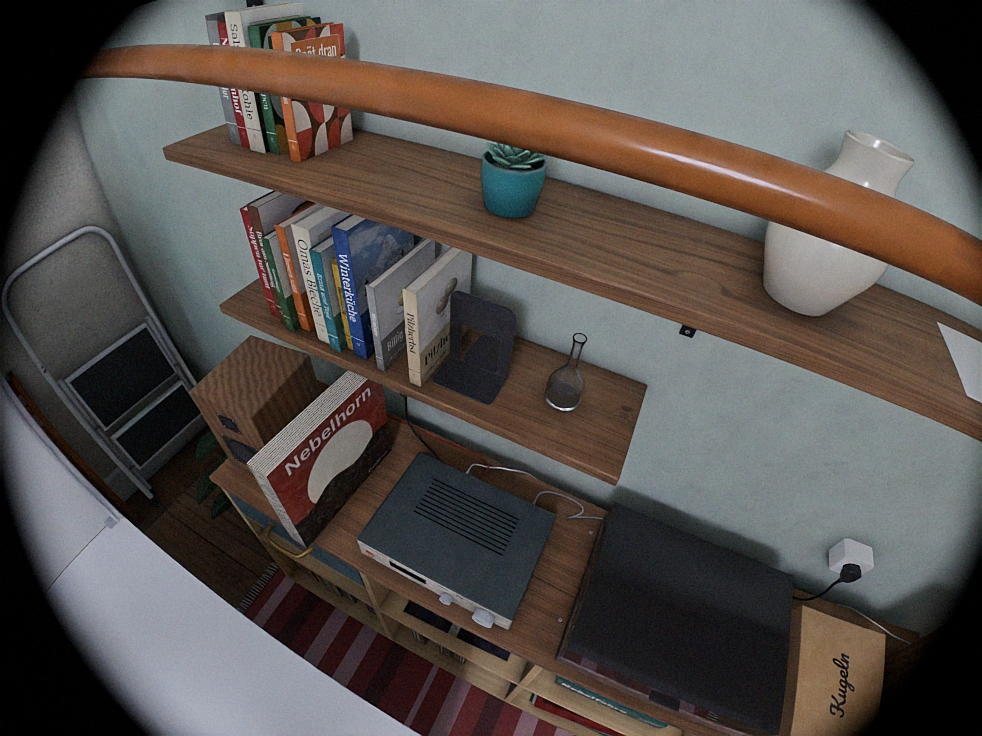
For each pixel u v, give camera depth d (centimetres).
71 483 78.5
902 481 75.0
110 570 82.7
